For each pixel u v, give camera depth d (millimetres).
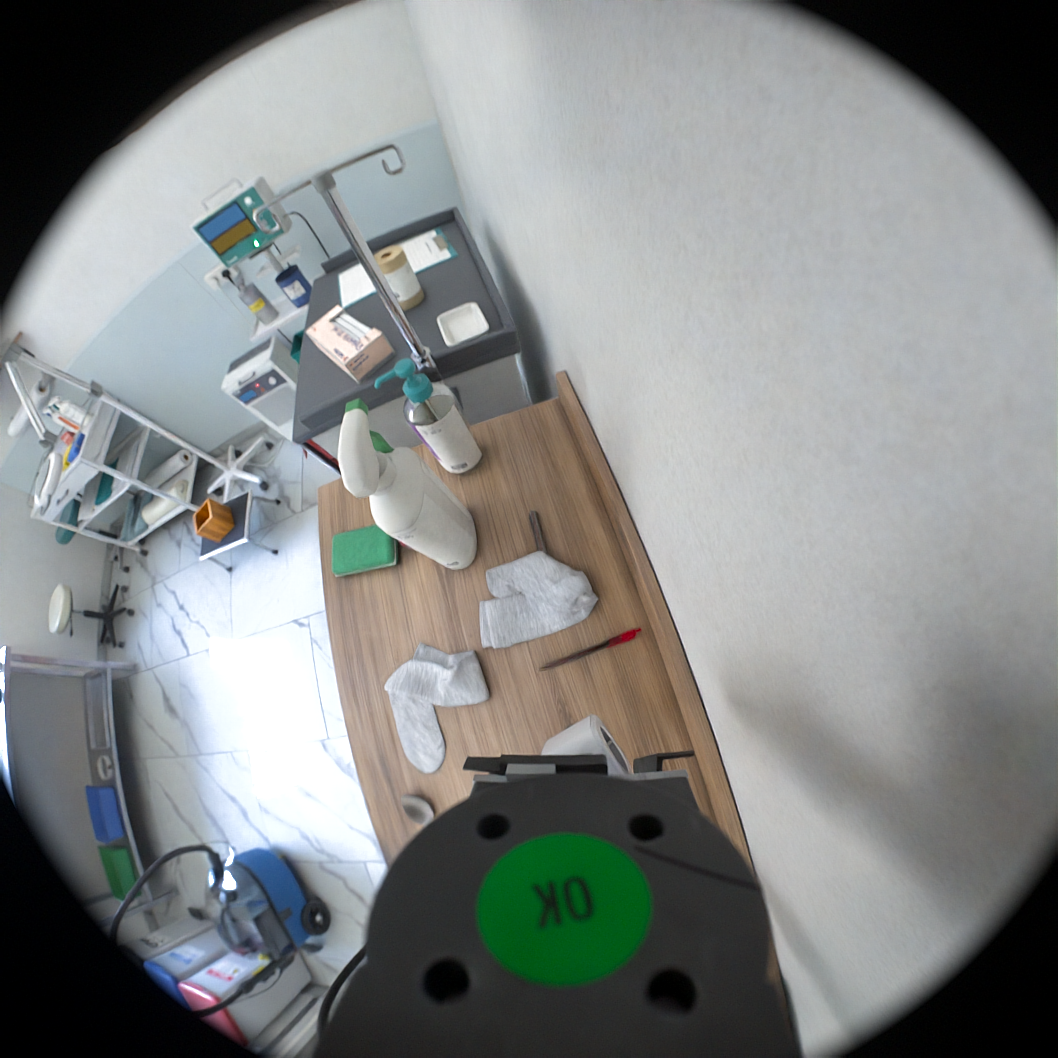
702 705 355
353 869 1086
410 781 412
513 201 383
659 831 52
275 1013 573
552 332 500
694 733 364
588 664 439
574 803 58
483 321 562
